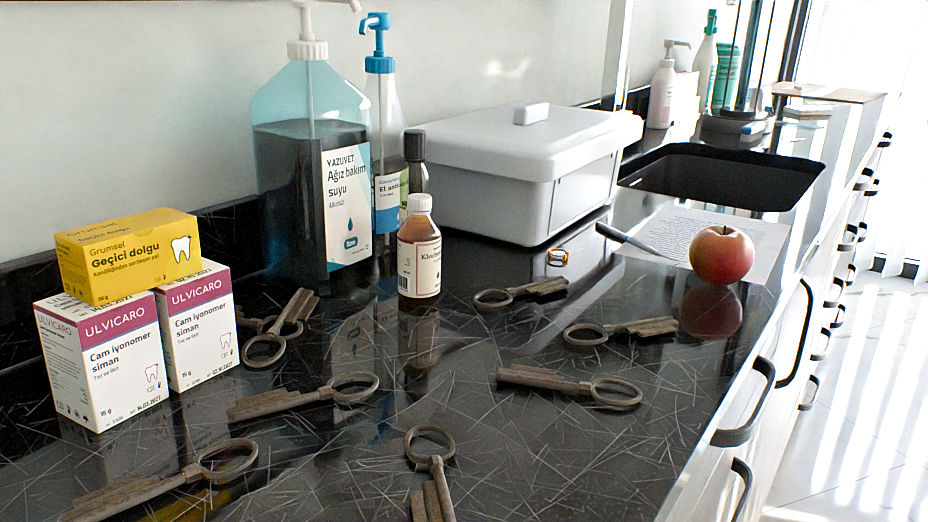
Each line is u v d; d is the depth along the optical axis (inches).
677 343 25.82
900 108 113.87
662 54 71.12
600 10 56.15
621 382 22.67
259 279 29.95
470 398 21.94
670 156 60.01
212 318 22.02
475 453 19.40
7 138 21.89
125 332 19.68
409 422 20.65
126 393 20.17
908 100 113.96
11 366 22.73
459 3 39.93
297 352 24.26
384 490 17.89
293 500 17.46
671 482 18.59
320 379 22.69
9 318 22.30
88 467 18.42
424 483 17.74
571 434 20.37
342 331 25.80
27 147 22.42
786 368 49.77
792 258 34.46
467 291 29.50
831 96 86.74
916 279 118.86
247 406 20.60
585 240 35.90
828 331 75.17
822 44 117.34
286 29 29.93
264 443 19.53
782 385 42.15
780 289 30.83
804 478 72.60
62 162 23.41
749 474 34.07
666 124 64.78
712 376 23.71
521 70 47.70
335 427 20.31
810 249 35.84
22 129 22.18
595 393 21.95
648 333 25.87
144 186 26.07
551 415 21.23
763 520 66.65
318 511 17.13
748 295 30.11
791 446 77.55
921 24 108.83
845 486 71.72
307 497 17.57
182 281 20.96
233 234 28.92
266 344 24.72
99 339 19.06
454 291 29.46
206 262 22.39
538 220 33.56
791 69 124.49
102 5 23.35
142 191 26.05
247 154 29.70
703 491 29.09
